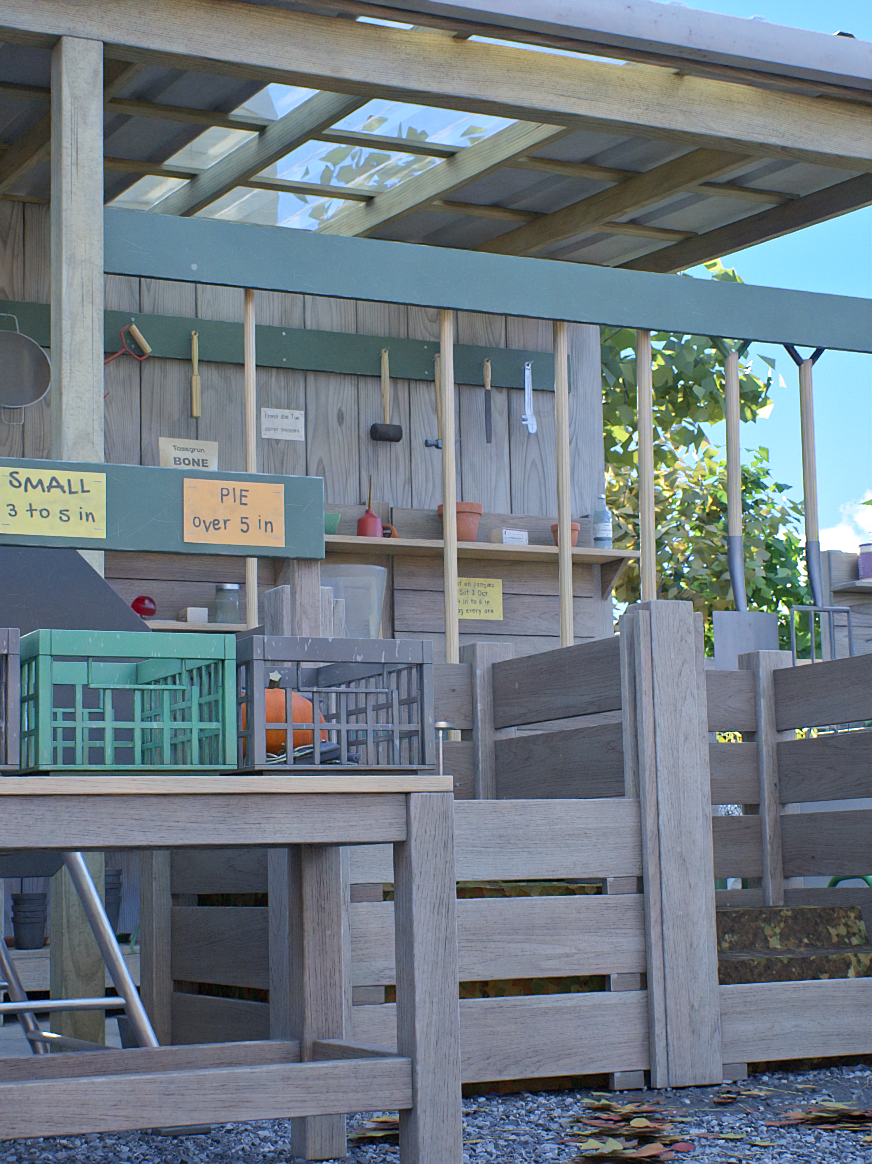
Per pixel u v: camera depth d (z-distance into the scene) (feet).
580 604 23.837
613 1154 8.817
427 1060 8.293
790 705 15.223
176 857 13.140
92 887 10.319
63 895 13.410
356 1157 9.472
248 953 11.931
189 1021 12.799
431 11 15.039
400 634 22.806
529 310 15.859
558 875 11.959
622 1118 10.399
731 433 16.762
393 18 15.067
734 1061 12.295
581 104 15.970
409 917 8.388
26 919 19.020
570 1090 12.130
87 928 13.448
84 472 9.382
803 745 15.060
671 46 15.775
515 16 15.160
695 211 22.341
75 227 14.065
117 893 19.513
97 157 14.202
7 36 14.216
